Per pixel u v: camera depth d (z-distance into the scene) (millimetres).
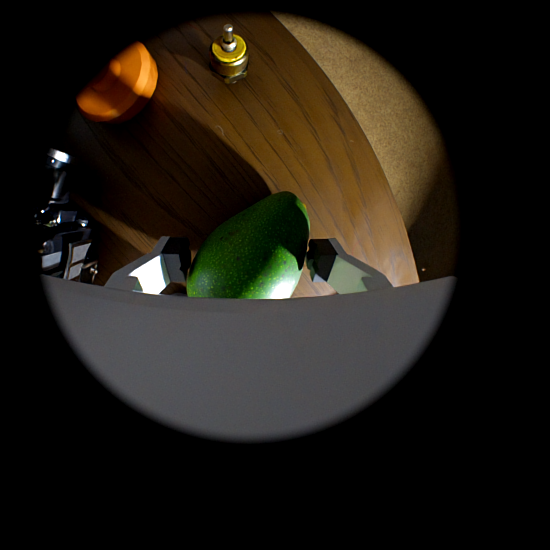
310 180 127
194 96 106
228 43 66
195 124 111
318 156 123
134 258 134
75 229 93
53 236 72
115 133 107
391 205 137
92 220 123
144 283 76
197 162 119
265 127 115
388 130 959
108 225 125
